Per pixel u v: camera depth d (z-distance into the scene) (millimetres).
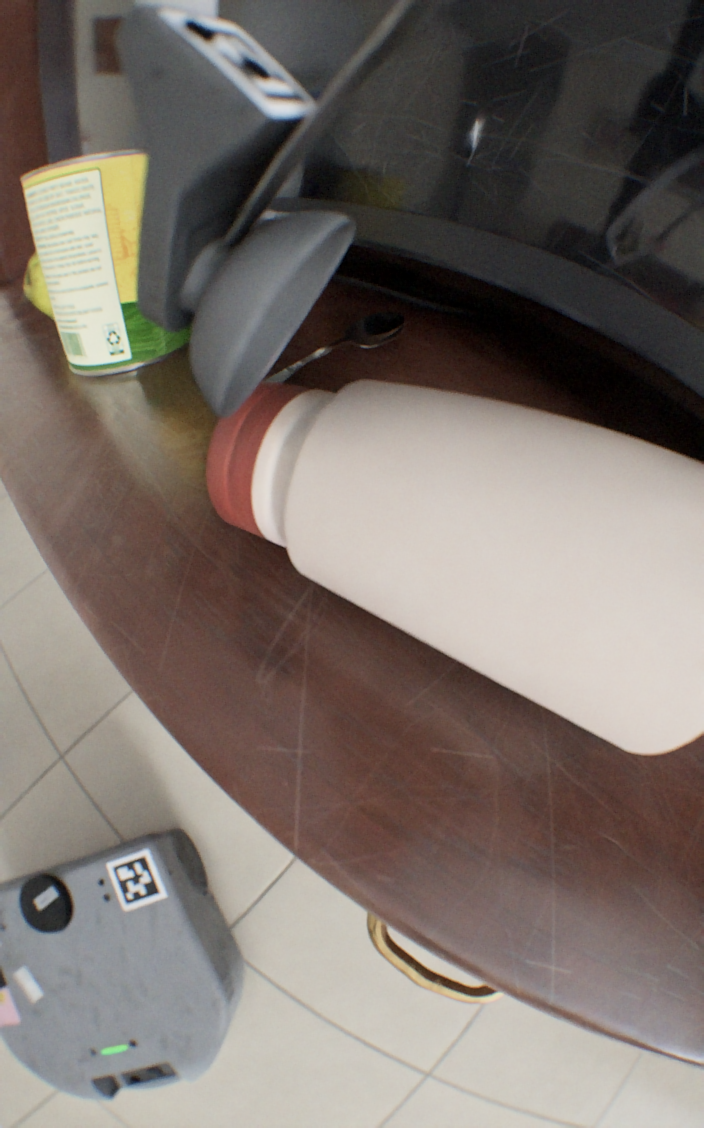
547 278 112
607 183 72
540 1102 267
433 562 56
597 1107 246
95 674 578
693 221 65
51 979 213
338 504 60
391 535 57
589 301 108
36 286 132
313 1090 275
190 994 252
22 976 201
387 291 263
